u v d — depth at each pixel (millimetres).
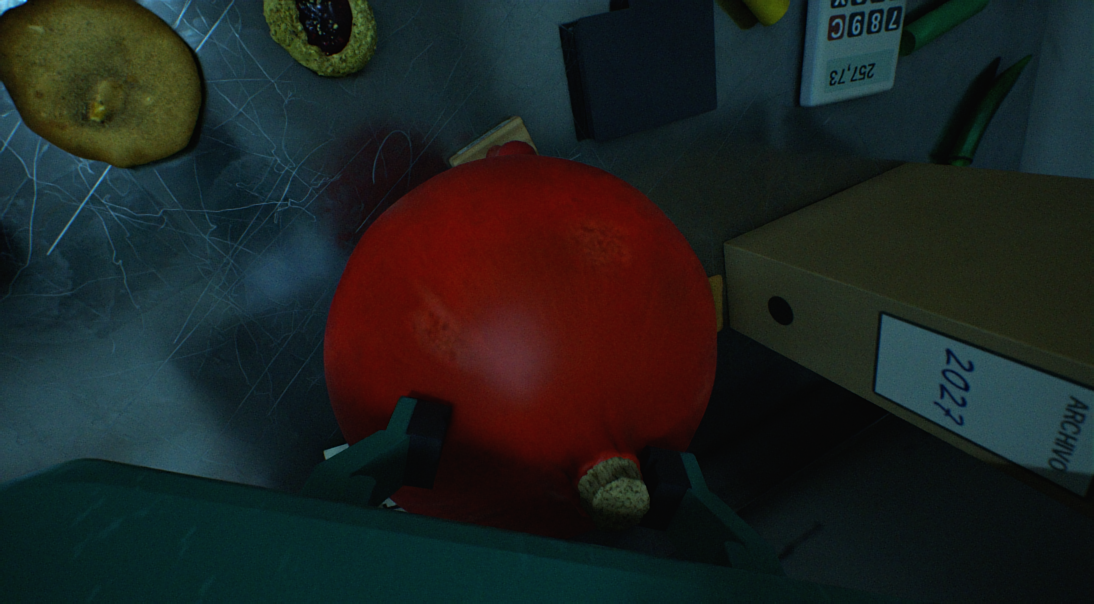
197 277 332
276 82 311
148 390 345
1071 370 271
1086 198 404
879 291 363
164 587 75
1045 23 567
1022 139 628
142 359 337
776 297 459
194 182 313
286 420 391
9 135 273
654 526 144
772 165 487
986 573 456
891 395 385
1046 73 602
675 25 379
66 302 310
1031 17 554
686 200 463
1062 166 626
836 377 430
